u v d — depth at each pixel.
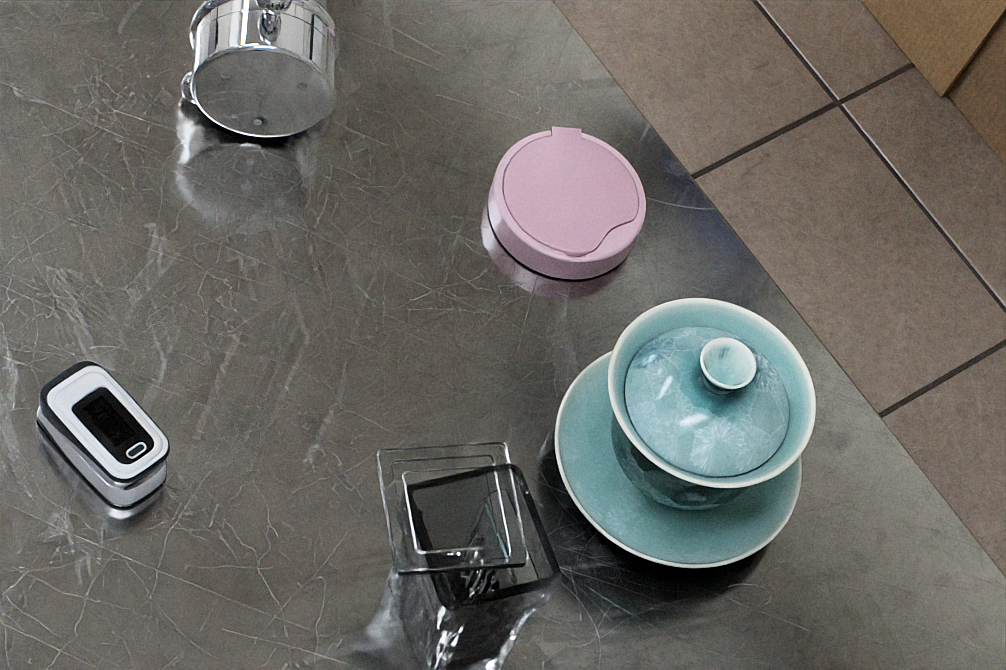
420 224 1.145
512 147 1.153
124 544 1.046
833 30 2.425
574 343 1.136
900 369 2.275
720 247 1.177
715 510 1.107
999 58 2.352
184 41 1.159
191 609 1.040
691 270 1.168
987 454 2.257
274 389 1.092
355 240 1.134
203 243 1.116
